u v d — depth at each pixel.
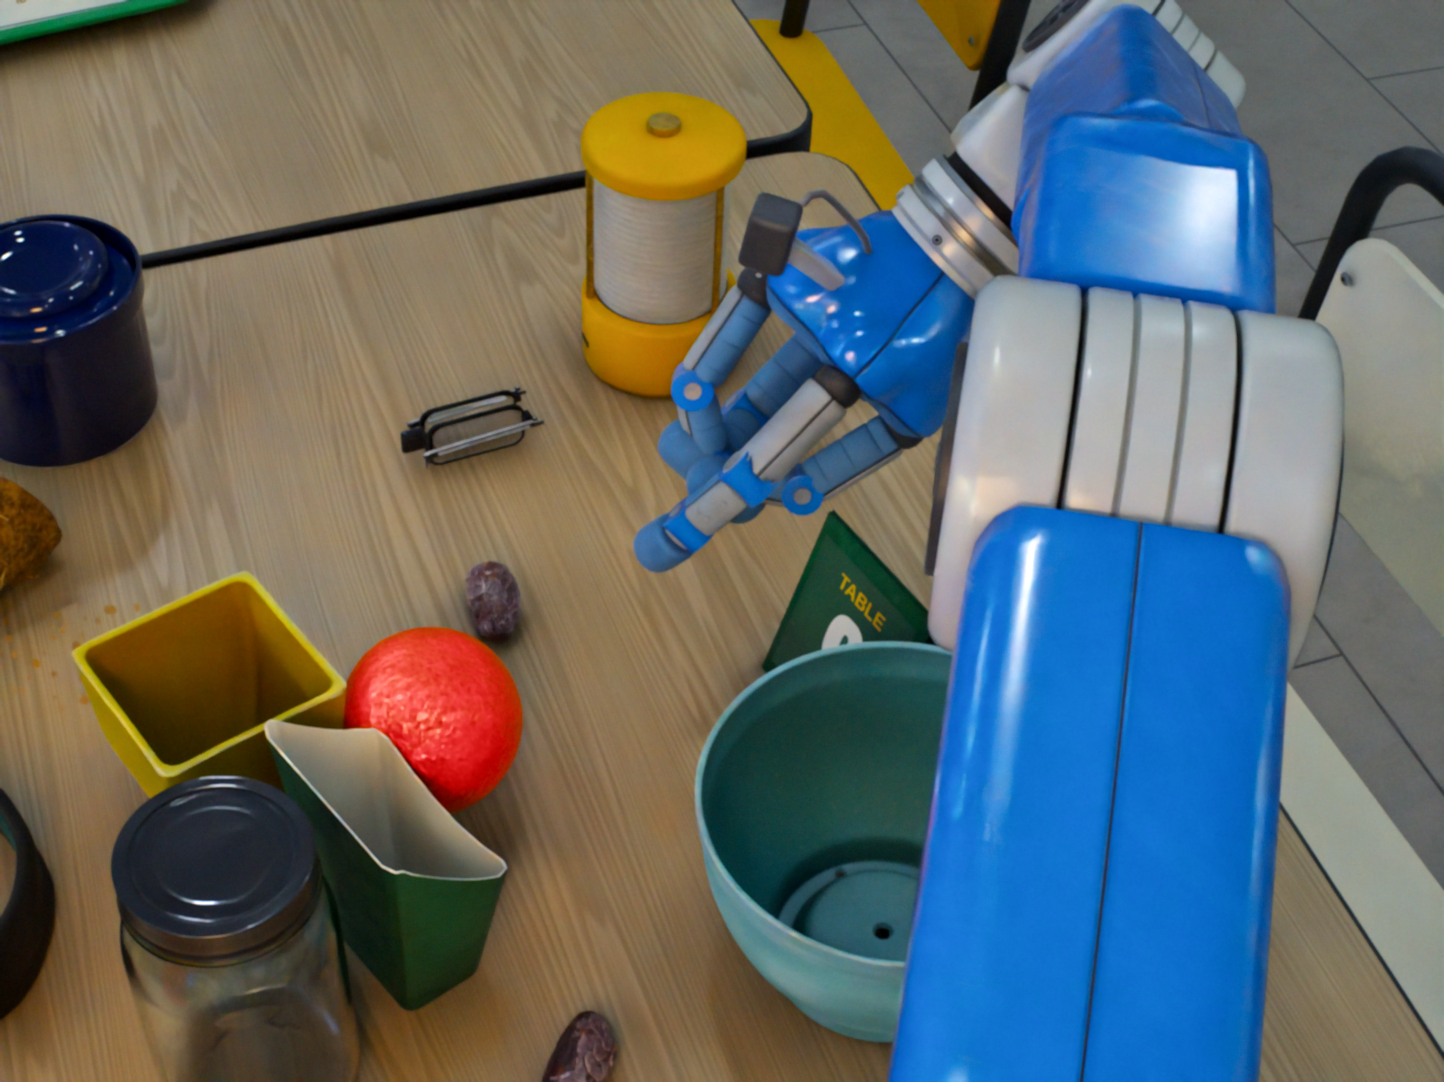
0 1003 0.875
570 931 0.928
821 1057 0.888
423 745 0.900
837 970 0.808
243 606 0.954
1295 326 0.529
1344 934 0.940
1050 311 0.525
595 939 0.926
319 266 1.246
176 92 1.370
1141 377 0.511
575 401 1.170
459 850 0.886
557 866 0.952
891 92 2.762
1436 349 1.231
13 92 1.367
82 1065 0.870
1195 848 0.462
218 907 0.752
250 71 1.390
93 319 1.067
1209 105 0.716
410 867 0.930
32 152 1.319
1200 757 0.473
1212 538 0.501
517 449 1.142
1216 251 0.574
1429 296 1.223
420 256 1.256
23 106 1.355
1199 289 0.560
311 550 1.083
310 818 0.855
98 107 1.356
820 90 1.921
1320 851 1.341
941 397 0.867
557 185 1.318
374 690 0.908
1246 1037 0.444
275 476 1.120
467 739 0.905
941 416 0.874
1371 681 2.072
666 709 1.019
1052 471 0.508
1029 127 0.739
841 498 1.125
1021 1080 0.437
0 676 1.016
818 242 0.858
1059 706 0.479
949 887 0.461
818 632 1.004
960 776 0.475
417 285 1.236
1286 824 0.983
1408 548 1.275
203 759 0.871
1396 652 2.100
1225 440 0.505
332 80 1.385
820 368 0.930
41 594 1.055
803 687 0.905
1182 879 0.459
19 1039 0.877
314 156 1.324
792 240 0.800
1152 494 0.505
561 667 1.035
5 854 0.943
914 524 1.113
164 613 0.928
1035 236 0.585
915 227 0.855
